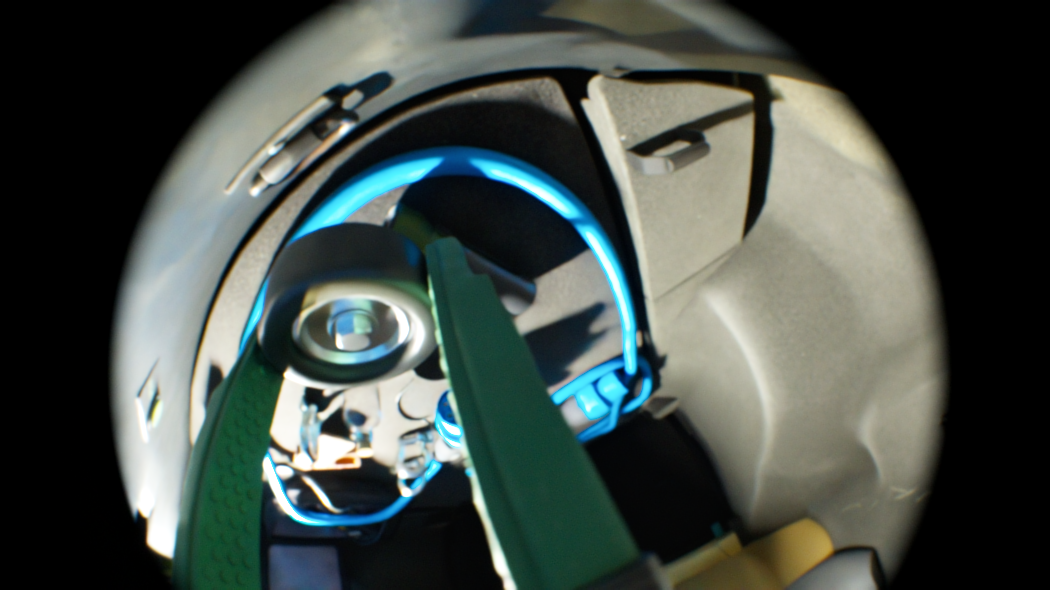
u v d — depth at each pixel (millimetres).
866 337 177
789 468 316
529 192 182
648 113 126
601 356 440
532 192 170
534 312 298
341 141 109
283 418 257
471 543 917
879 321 150
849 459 228
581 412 475
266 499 406
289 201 110
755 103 139
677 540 576
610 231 240
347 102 53
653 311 346
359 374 85
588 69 115
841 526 193
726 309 308
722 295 309
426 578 767
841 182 118
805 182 166
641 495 713
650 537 622
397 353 89
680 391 636
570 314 324
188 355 119
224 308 130
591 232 213
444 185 155
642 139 144
